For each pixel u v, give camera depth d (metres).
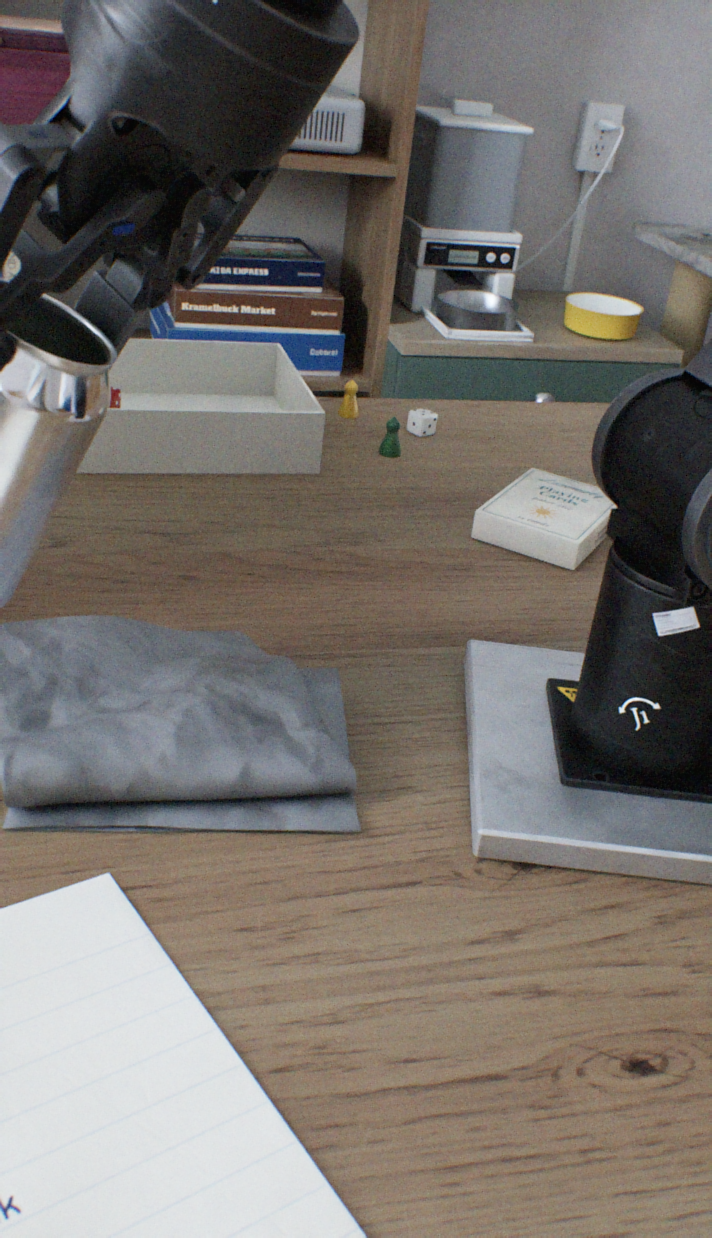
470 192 1.999
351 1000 0.399
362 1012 0.395
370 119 1.987
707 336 2.494
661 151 2.276
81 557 0.649
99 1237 0.316
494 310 2.072
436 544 0.716
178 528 0.694
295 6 0.347
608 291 2.385
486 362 1.971
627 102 2.213
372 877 0.453
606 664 0.492
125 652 0.543
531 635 0.632
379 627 0.620
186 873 0.443
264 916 0.428
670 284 2.414
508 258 2.054
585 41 2.140
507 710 0.539
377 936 0.426
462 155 1.966
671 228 2.228
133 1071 0.362
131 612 0.604
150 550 0.666
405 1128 0.358
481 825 0.465
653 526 0.469
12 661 0.515
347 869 0.455
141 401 0.863
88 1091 0.355
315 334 1.986
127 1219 0.321
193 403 0.872
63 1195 0.325
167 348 0.868
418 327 1.989
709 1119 0.374
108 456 0.746
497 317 1.962
